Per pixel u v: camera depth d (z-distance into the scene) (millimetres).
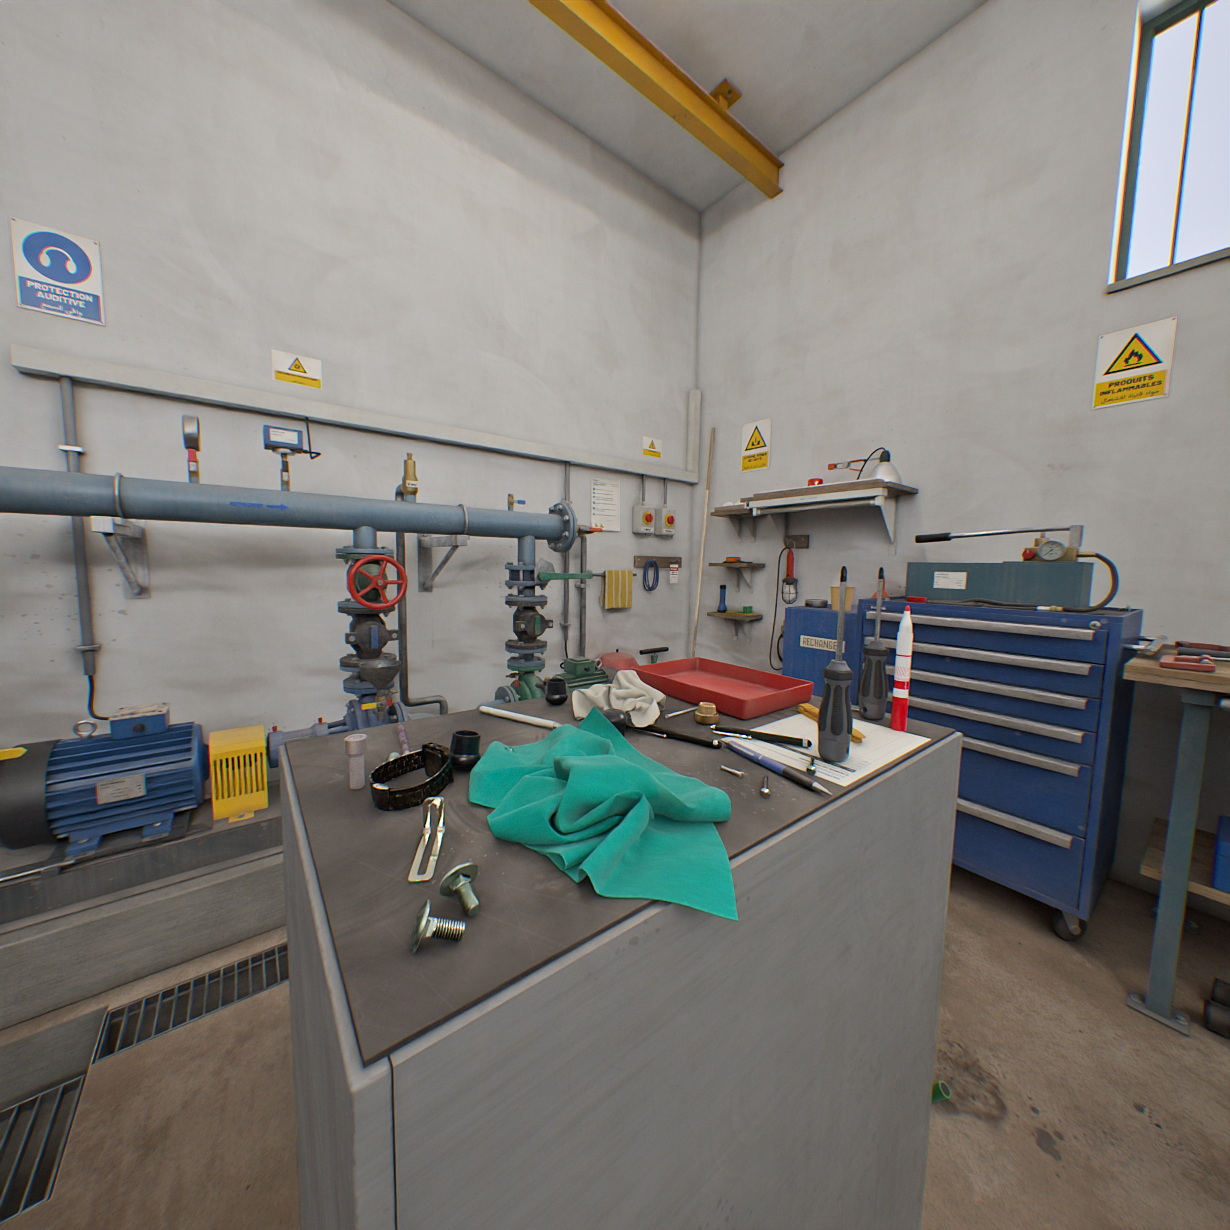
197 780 1365
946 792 596
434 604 2223
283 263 1782
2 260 1388
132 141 1525
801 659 2142
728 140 2356
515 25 1992
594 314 2623
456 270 2161
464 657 2332
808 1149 441
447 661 2282
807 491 2237
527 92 2275
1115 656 1259
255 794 1487
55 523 1491
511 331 2342
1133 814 1659
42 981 1127
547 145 2377
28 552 1463
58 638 1515
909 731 606
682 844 349
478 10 1940
